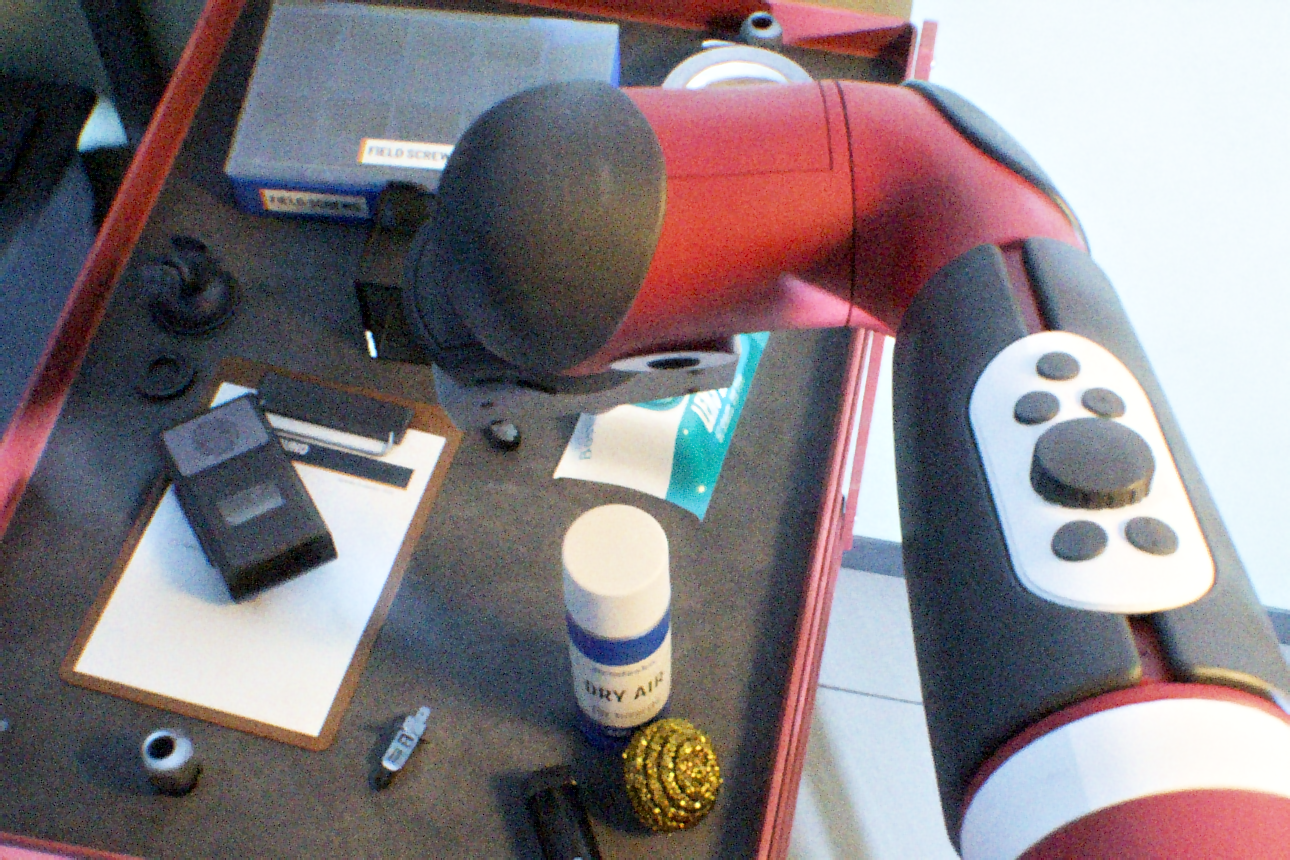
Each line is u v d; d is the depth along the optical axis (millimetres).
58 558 1067
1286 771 403
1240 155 1371
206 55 1255
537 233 577
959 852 454
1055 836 397
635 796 960
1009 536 455
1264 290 1495
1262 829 384
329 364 1143
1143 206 1437
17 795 992
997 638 437
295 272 1179
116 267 1171
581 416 1127
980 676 436
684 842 989
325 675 1030
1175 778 393
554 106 586
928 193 577
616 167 579
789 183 588
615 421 1086
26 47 1520
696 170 587
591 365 655
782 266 597
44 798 992
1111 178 1417
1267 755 403
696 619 1059
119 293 1166
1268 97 1317
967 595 454
